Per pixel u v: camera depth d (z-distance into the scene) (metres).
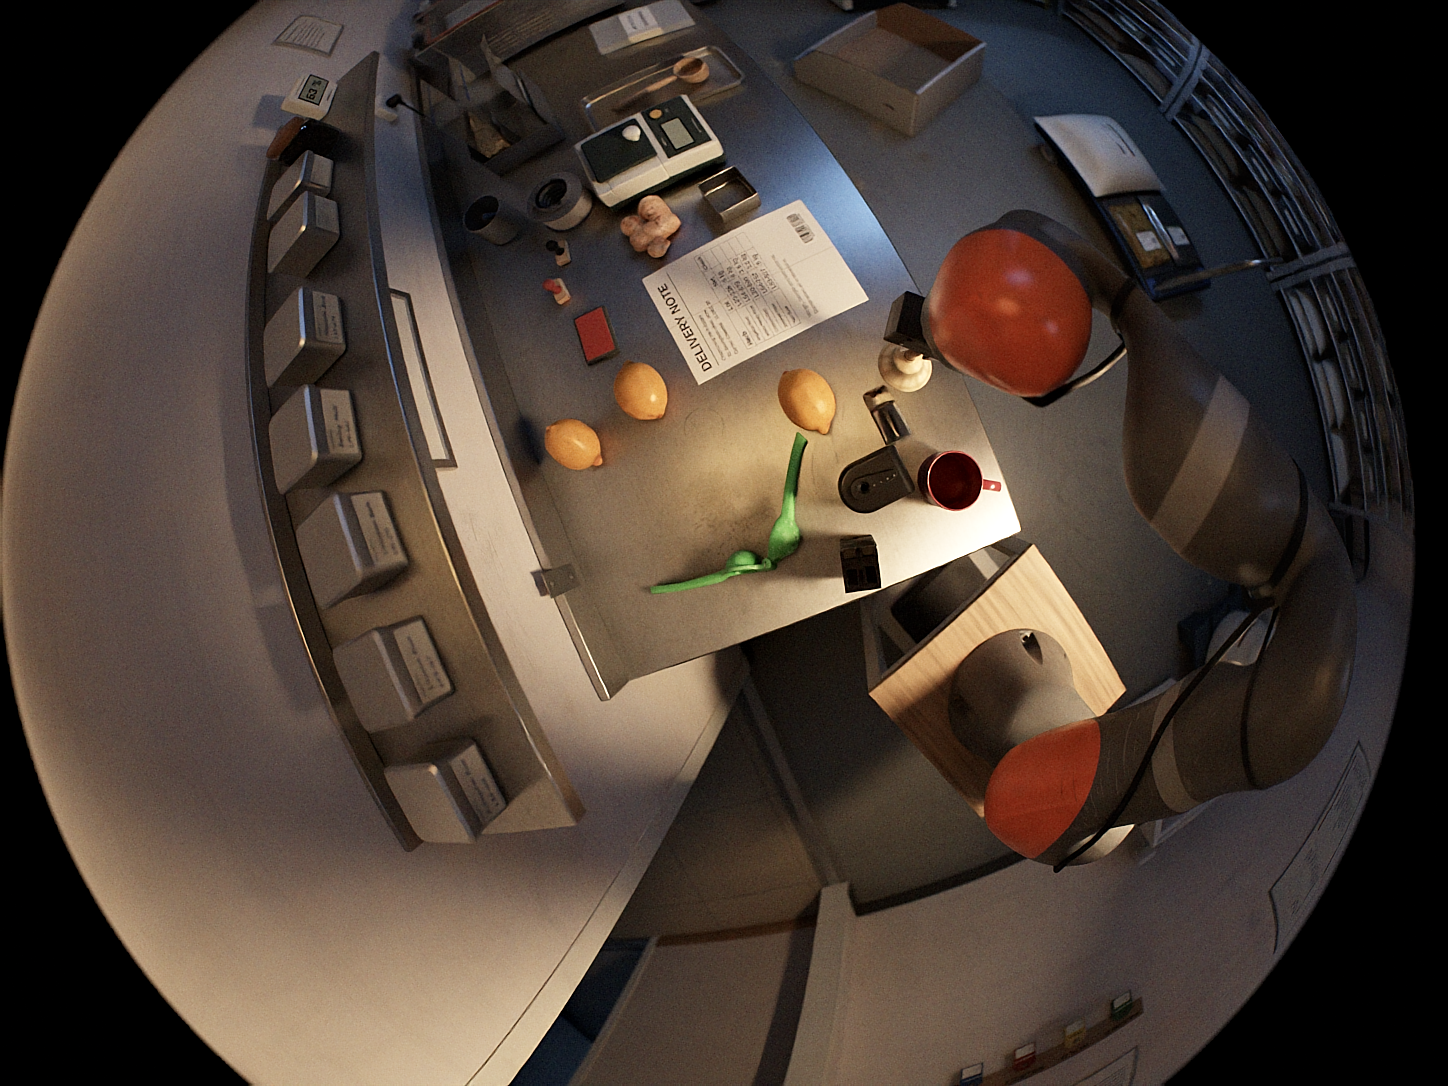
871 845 1.787
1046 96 1.217
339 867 0.326
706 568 0.899
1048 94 1.210
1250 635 1.026
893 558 0.832
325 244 0.368
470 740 0.391
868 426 0.816
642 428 0.893
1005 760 0.530
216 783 0.243
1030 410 1.501
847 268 0.787
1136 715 0.383
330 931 0.269
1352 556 0.807
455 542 0.390
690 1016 1.442
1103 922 0.987
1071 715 0.610
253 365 0.396
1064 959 0.951
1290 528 0.179
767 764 1.832
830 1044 0.992
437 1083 0.214
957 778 0.883
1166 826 0.963
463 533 0.711
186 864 0.157
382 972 0.287
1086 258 0.297
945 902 1.598
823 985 1.284
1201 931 0.522
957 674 0.857
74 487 0.130
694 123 0.723
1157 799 0.308
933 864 1.743
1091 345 1.410
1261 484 0.184
